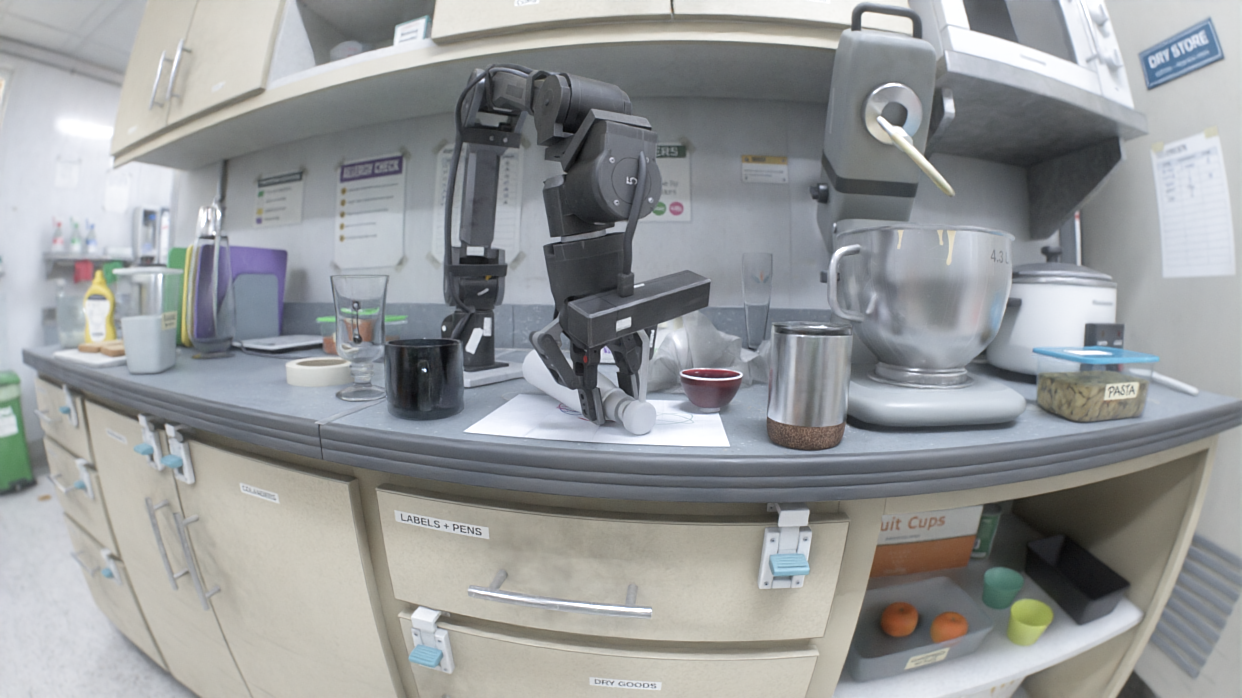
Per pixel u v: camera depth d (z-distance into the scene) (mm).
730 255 969
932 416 383
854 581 397
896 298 413
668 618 404
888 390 423
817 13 596
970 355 407
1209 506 330
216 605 507
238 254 887
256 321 955
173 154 977
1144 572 392
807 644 407
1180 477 367
